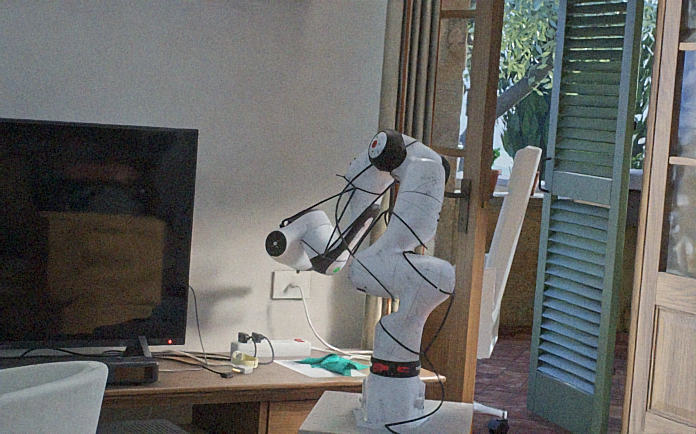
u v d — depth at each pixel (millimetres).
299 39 4229
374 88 4372
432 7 4317
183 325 3852
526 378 7189
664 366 5380
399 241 3471
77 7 3888
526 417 6274
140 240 3766
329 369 3954
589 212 5897
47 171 3623
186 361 3951
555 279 6180
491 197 4396
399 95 4275
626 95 5644
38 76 3855
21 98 3838
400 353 3436
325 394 3697
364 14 4328
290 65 4223
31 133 3593
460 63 8510
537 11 18989
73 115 3914
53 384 2666
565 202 6131
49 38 3859
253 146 4191
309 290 4333
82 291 3702
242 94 4157
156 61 4016
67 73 3893
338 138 4328
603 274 5771
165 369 3819
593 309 5823
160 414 4133
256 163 4201
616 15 5796
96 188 3692
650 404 5455
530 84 19213
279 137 4230
